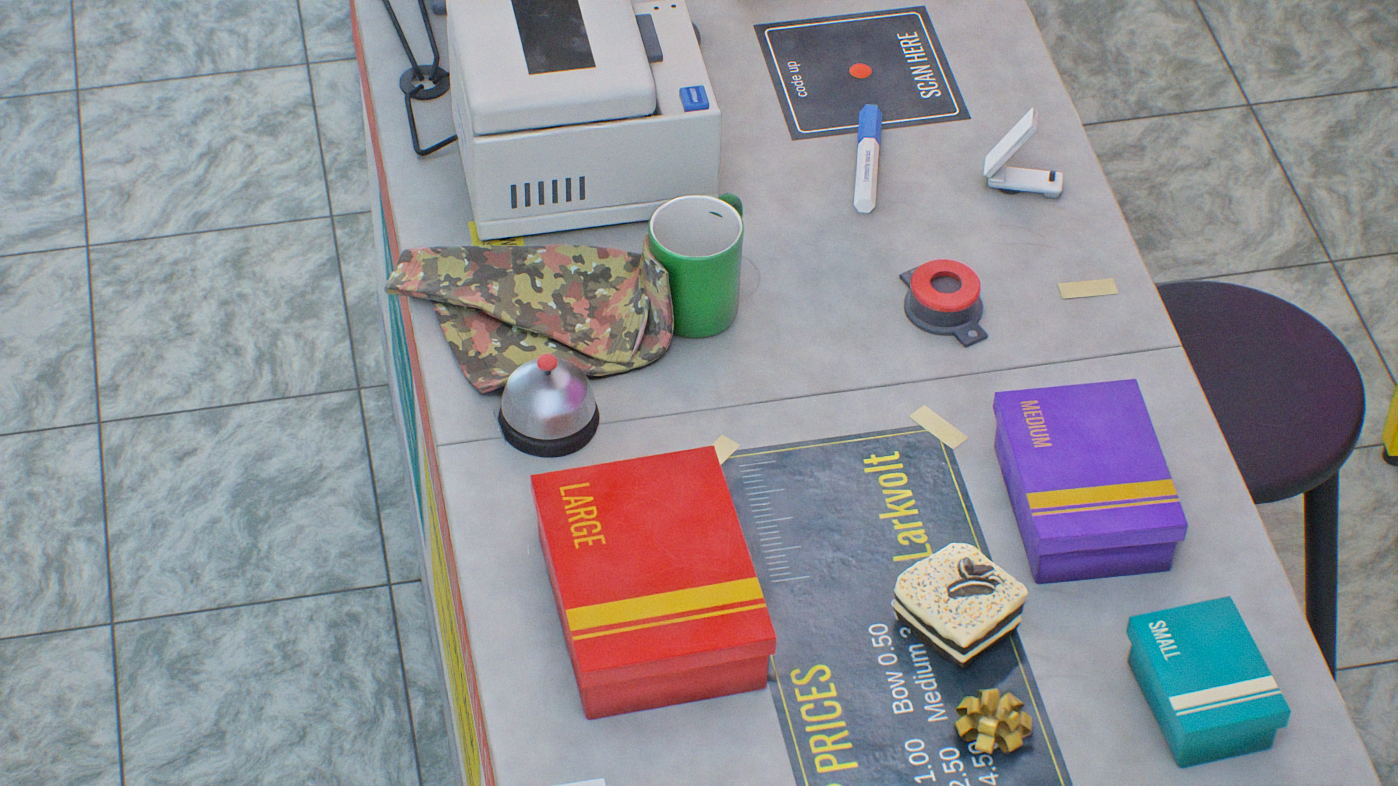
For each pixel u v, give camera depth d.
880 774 2.006
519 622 2.102
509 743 2.022
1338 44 4.074
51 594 3.310
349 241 3.750
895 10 2.632
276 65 4.010
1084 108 3.965
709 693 2.047
